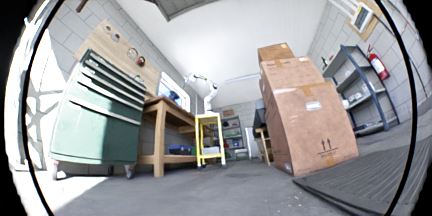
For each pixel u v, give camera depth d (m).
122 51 1.223
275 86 0.744
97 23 0.801
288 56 0.830
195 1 1.090
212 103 4.788
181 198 0.391
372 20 0.522
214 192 0.458
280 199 0.278
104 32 0.913
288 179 0.463
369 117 1.064
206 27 1.825
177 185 0.627
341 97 1.681
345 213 0.109
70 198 0.171
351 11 0.783
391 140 0.292
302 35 1.965
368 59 0.828
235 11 1.572
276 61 0.812
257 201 0.302
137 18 1.389
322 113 0.535
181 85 2.915
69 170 0.498
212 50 2.352
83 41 0.683
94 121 0.554
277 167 0.811
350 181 0.174
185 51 2.282
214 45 2.232
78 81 0.456
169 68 2.451
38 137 0.285
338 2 0.921
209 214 0.254
